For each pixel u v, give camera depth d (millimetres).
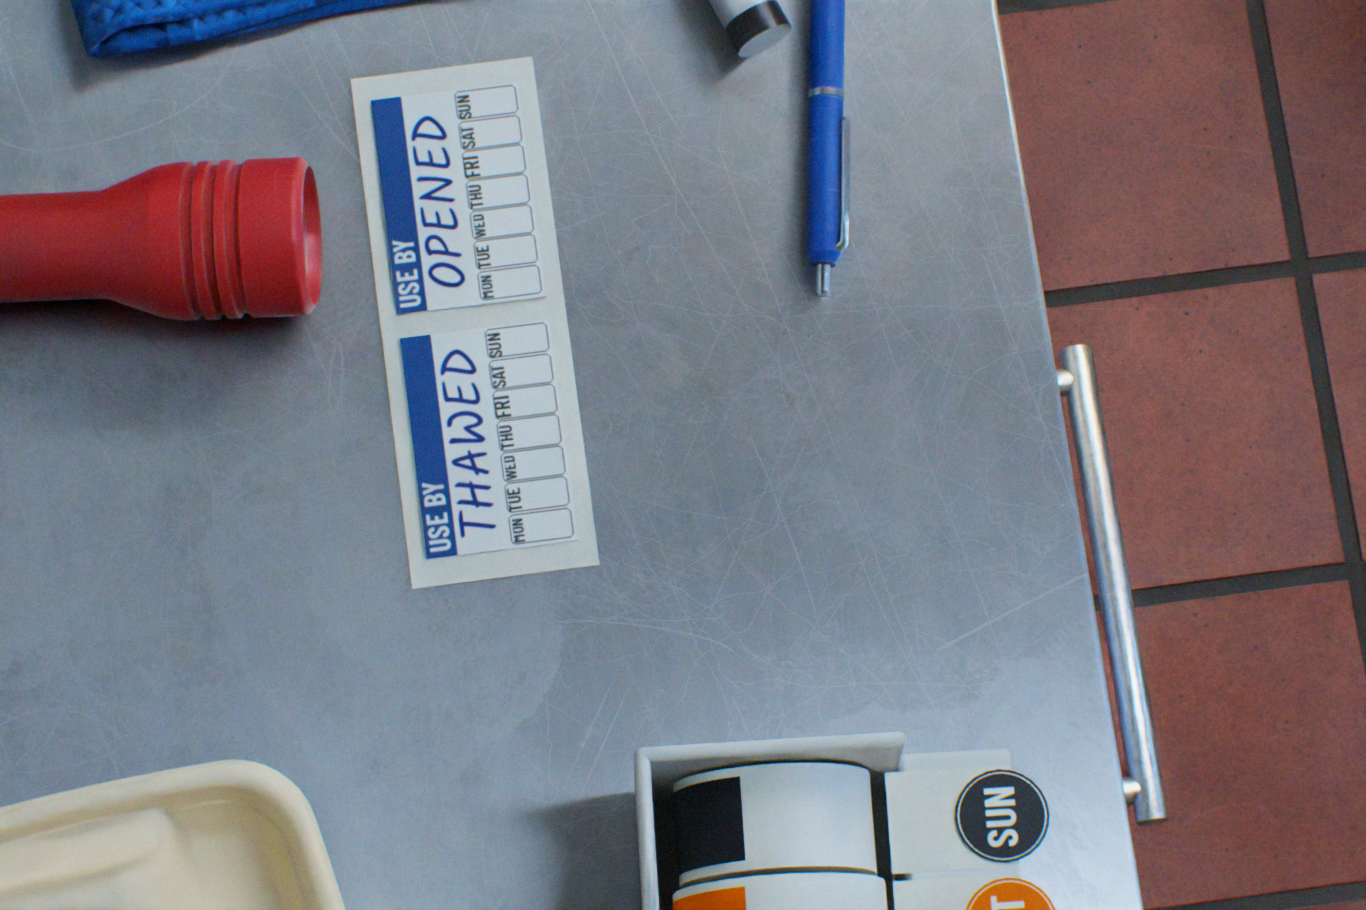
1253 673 2019
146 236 1099
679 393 1132
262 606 1117
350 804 1104
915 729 1110
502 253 1140
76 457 1127
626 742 1108
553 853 1101
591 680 1113
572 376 1133
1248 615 2026
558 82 1154
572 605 1118
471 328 1136
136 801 1082
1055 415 1131
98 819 1086
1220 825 2000
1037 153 2084
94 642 1115
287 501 1124
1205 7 2104
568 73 1155
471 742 1108
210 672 1113
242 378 1133
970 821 1068
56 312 1137
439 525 1121
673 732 1109
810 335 1137
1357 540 2037
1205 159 2084
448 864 1100
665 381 1133
